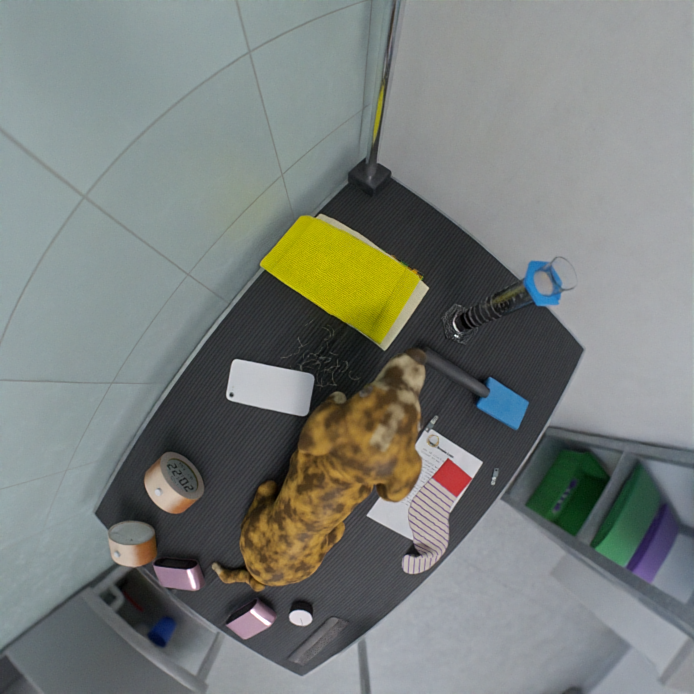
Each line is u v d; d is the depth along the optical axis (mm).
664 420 448
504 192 428
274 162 341
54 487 310
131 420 451
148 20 92
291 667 383
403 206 482
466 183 476
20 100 67
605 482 883
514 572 1129
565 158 285
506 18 169
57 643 377
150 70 127
